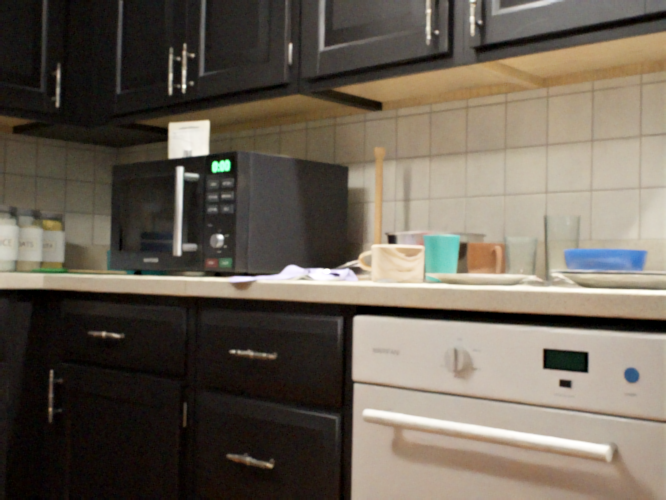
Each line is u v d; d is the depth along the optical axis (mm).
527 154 2088
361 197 2432
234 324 1837
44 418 2366
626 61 1891
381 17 1984
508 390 1390
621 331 1285
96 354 2177
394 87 2201
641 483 1248
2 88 2572
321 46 2110
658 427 1234
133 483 2053
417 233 1917
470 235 1930
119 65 2679
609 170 1949
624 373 1261
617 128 1940
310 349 1686
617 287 1360
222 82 2343
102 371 2151
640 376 1248
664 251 1843
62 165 3070
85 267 3115
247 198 2090
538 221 2063
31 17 2640
